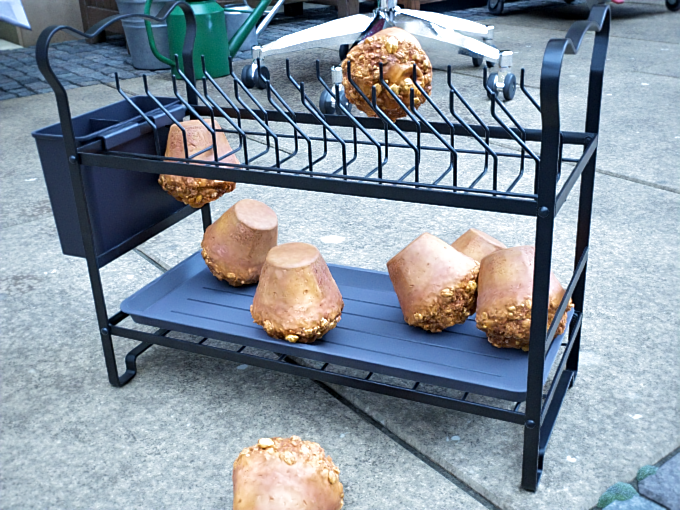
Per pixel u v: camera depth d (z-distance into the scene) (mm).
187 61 830
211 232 817
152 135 813
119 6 2308
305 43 2002
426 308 698
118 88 708
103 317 760
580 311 752
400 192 578
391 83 700
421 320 707
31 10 2868
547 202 532
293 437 594
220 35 2180
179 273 854
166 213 857
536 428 603
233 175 636
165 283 834
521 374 665
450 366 683
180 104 847
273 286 686
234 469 589
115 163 683
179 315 788
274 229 810
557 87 487
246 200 820
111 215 776
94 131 816
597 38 665
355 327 751
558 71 485
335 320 710
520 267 669
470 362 686
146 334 748
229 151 816
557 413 688
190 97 845
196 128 794
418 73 702
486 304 674
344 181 595
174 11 2141
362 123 769
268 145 771
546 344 578
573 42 537
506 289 664
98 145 731
